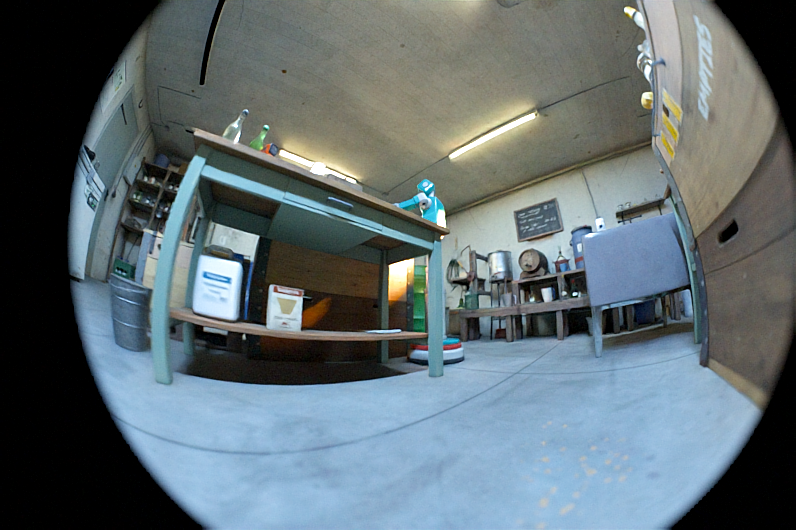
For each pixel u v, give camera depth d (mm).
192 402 217
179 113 1143
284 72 1368
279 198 652
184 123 1323
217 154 474
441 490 206
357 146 2542
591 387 556
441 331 1086
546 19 1008
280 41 1046
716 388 138
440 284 1165
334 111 1972
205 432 154
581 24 947
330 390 671
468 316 2629
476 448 341
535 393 636
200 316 444
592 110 1829
